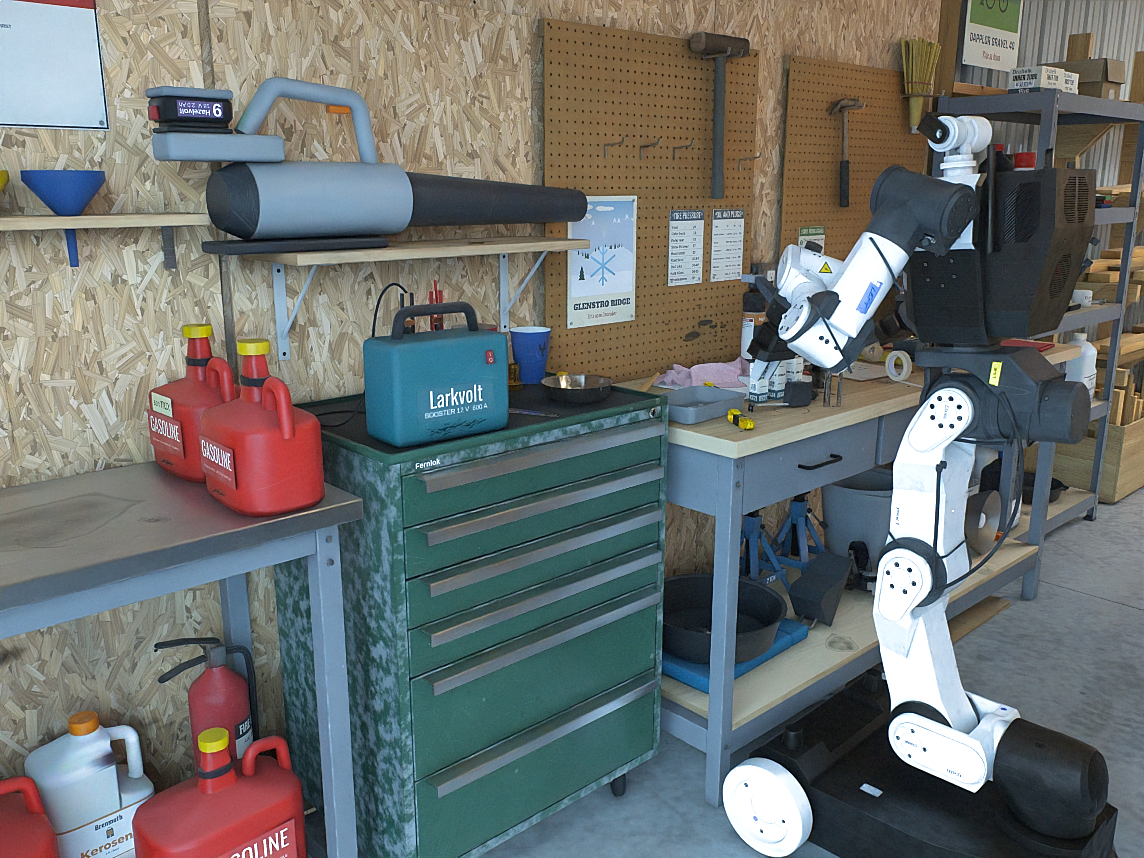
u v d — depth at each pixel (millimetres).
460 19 2061
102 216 1545
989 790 2011
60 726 1769
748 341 2790
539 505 1774
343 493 1578
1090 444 4360
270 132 1825
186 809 1593
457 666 1740
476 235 2189
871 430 2393
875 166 3222
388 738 1733
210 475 1523
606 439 1863
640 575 2059
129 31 1630
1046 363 1806
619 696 2035
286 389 1438
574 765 2024
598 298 2461
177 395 1631
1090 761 1812
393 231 1879
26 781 1485
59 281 1626
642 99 2445
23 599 1235
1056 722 2581
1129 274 3895
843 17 2995
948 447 1961
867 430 2379
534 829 2152
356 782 1858
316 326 1961
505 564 1743
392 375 1617
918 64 3186
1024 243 1663
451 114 2088
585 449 1829
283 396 1432
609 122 2383
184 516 1468
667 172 2554
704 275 2730
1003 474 3471
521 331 2229
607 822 2176
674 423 2125
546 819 2186
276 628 2035
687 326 2719
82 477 1663
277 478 1451
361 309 2024
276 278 1881
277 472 1449
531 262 2312
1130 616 3215
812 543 3310
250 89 1785
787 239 2964
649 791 2287
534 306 2357
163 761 1917
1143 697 2707
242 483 1446
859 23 3058
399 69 1984
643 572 2064
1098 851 1892
